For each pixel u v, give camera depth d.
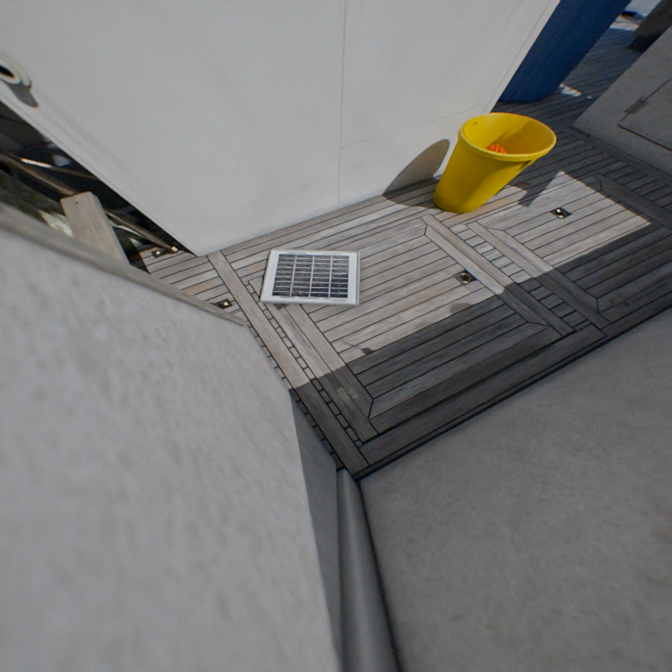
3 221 0.164
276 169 0.587
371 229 0.813
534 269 0.741
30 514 0.093
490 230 0.807
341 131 0.565
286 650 0.148
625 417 0.362
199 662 0.108
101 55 0.311
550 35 0.885
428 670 0.194
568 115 1.077
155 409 0.183
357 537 0.325
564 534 0.246
